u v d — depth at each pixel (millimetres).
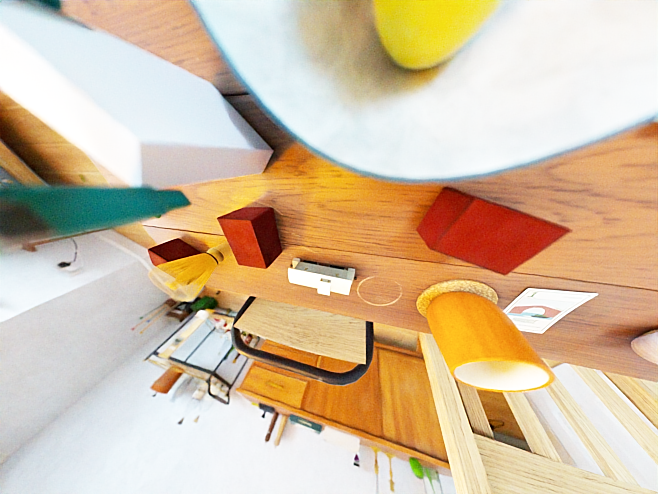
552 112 71
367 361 318
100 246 1532
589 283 166
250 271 303
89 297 1355
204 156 100
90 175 1256
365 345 344
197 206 238
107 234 1610
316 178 171
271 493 991
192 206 240
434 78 96
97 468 1069
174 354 1690
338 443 955
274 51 84
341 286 211
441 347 181
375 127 99
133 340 1683
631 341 194
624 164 113
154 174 83
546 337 223
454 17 62
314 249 231
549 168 123
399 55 81
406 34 70
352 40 97
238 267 305
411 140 94
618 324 185
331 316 417
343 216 190
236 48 73
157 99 87
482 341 147
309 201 189
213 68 137
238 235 183
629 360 211
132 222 82
